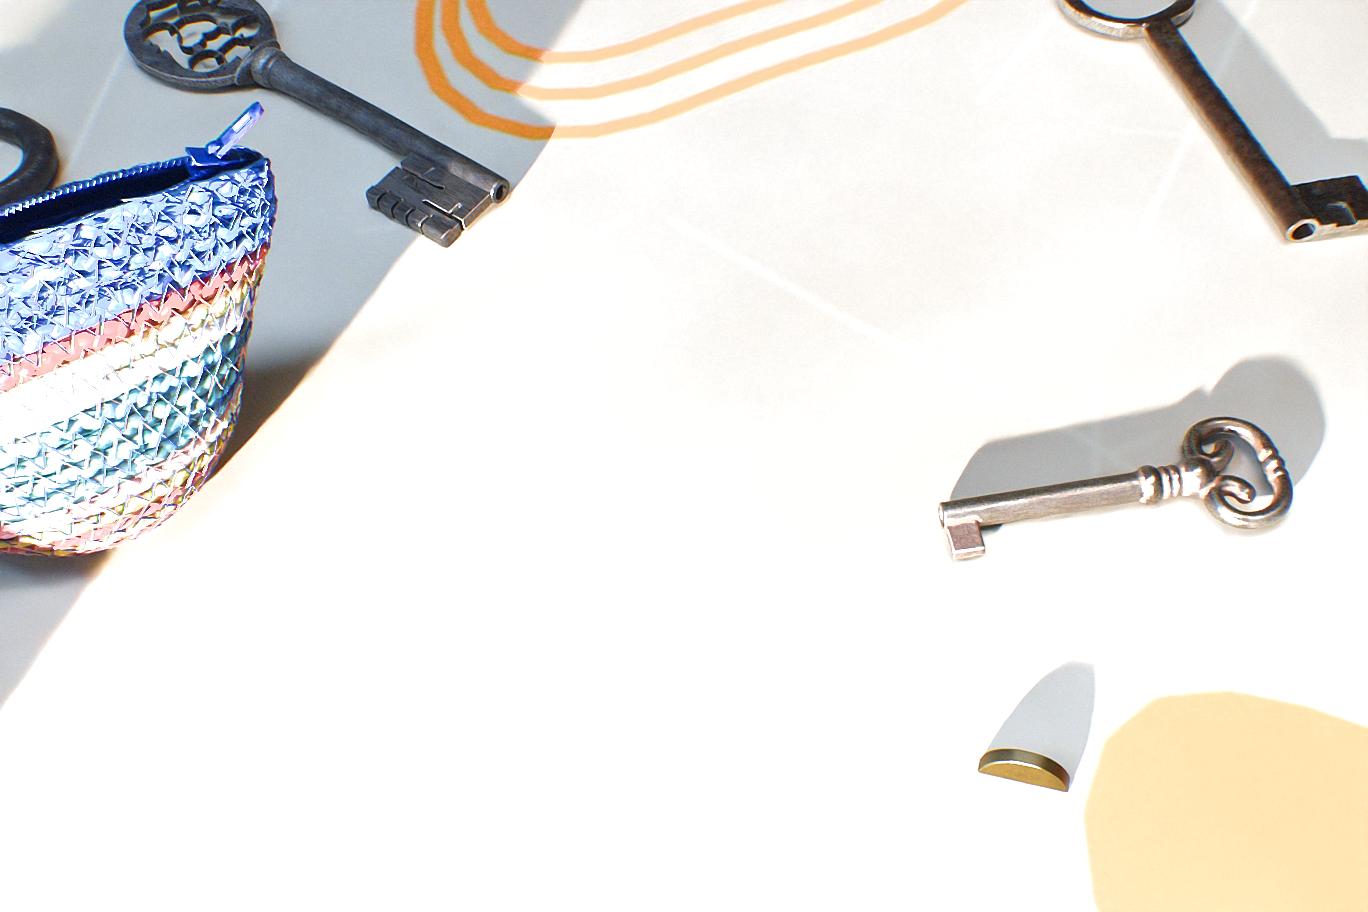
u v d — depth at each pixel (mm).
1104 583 366
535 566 377
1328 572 365
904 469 389
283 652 365
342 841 336
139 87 495
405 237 448
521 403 408
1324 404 395
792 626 363
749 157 462
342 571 378
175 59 503
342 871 332
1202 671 351
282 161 470
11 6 524
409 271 439
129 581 380
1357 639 354
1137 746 340
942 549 374
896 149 461
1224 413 395
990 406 400
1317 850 324
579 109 478
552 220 449
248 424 408
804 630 362
